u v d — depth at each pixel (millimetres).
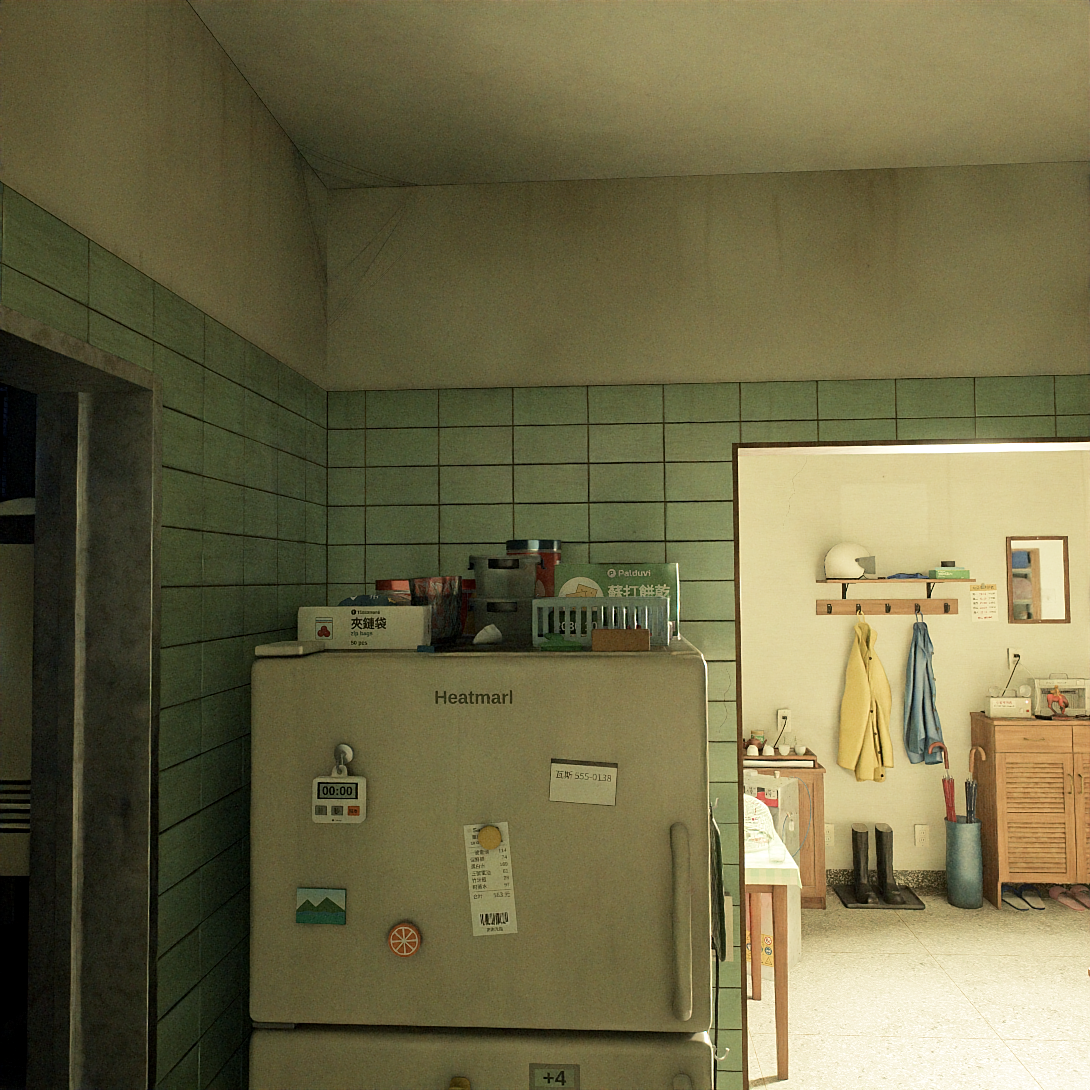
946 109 1694
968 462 5565
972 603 5528
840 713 5481
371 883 1241
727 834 1902
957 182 1927
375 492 1980
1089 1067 3472
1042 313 1904
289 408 1765
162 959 1251
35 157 998
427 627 1401
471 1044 1225
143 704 1221
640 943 1214
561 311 1971
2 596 1349
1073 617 5488
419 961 1232
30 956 1217
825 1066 3495
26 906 1372
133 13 1207
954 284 1918
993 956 4490
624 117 1713
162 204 1278
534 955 1223
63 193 1048
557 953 1221
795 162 1905
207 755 1395
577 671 1234
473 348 1981
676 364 1950
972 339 1911
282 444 1725
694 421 1942
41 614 1235
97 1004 1208
